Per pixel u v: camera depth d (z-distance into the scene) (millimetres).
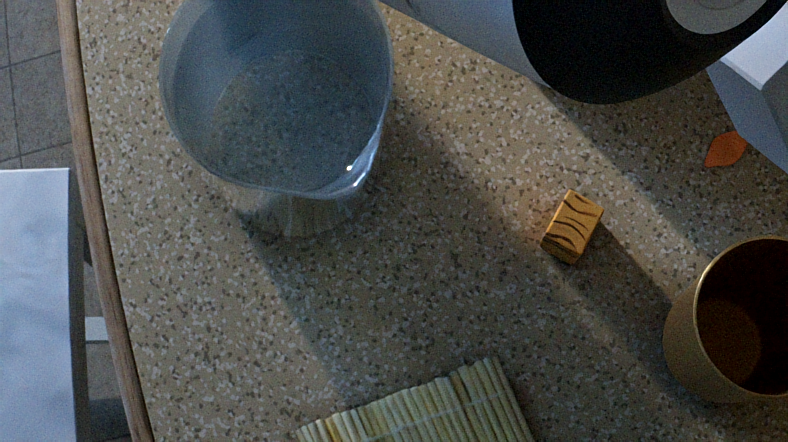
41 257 660
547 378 651
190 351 598
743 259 623
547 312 661
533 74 279
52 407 637
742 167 715
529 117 688
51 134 1383
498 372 635
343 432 600
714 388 597
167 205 615
